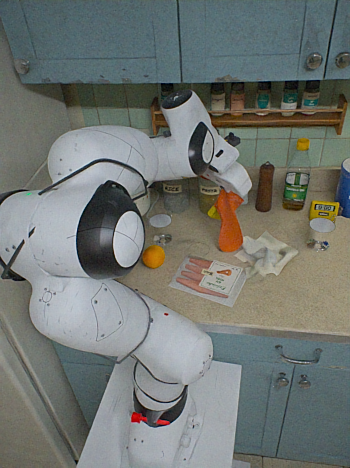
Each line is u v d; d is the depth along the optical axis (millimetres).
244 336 1058
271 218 1307
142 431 856
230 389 1013
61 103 1253
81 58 934
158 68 918
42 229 456
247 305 1031
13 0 870
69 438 1432
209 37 869
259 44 865
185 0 824
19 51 938
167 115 807
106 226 436
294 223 1280
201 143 784
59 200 469
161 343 685
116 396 1018
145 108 1318
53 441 1305
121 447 923
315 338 974
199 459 894
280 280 1092
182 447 901
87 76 953
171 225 1311
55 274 495
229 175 917
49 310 491
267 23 838
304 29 829
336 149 1322
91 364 1257
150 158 595
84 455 916
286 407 1267
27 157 1065
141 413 848
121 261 456
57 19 889
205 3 829
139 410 857
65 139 507
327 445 1397
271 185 1276
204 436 930
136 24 873
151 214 1366
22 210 474
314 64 839
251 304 1032
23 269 501
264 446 1452
